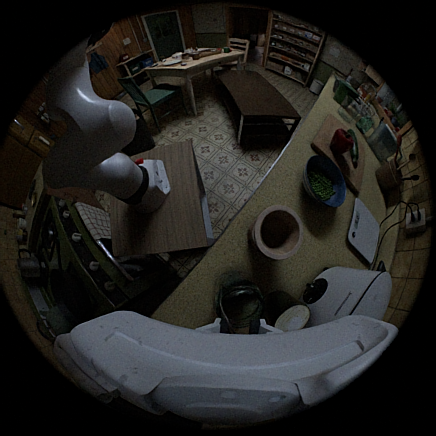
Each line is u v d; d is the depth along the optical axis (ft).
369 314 0.253
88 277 1.170
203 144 4.595
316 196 0.879
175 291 1.004
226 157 4.449
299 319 0.601
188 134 4.726
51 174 0.445
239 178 4.291
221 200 4.196
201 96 5.212
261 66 6.108
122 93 6.011
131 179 1.020
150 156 1.748
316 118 1.262
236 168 4.358
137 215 1.604
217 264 1.029
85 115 0.369
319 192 1.014
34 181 1.543
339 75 2.006
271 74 5.747
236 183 4.266
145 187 1.233
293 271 0.978
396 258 0.518
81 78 0.237
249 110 3.127
